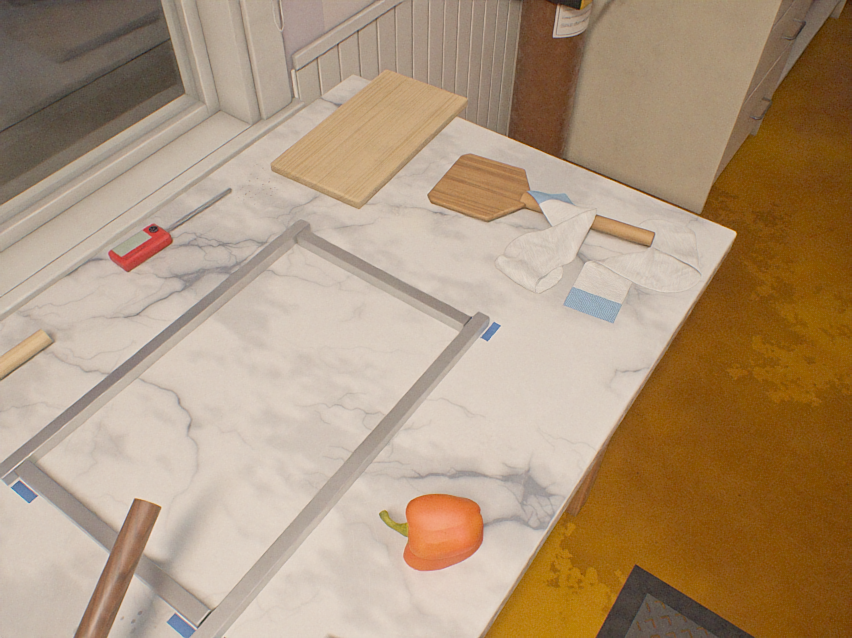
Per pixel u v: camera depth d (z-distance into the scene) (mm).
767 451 1859
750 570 1662
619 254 1111
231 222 1150
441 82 1919
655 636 1568
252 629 756
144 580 769
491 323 1022
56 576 790
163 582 767
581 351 991
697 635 1558
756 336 2100
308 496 852
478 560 804
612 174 2538
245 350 988
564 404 936
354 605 772
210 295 1026
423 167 1241
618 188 1210
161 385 951
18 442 895
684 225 1153
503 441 901
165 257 1100
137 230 1137
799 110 2819
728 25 2003
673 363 2036
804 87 2921
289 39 1389
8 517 833
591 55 2301
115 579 642
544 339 1004
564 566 1664
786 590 1633
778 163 2609
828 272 2265
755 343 2083
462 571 797
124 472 870
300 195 1193
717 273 2259
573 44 1976
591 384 957
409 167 1241
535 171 1237
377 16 1559
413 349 991
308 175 1197
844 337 2100
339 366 972
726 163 2405
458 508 765
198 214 1162
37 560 801
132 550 655
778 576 1653
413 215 1163
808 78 2962
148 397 939
